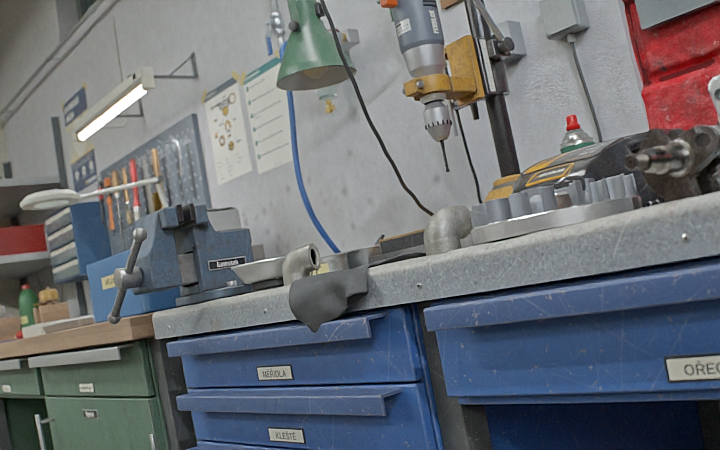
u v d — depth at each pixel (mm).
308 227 2137
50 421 1863
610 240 652
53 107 3606
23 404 2558
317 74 1561
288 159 2178
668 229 610
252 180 2331
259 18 2228
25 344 1880
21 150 4046
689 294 582
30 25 3785
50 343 1723
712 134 673
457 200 1711
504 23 1516
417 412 878
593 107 1419
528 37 1524
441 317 788
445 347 835
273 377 1097
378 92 1873
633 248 636
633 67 1356
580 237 676
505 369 774
